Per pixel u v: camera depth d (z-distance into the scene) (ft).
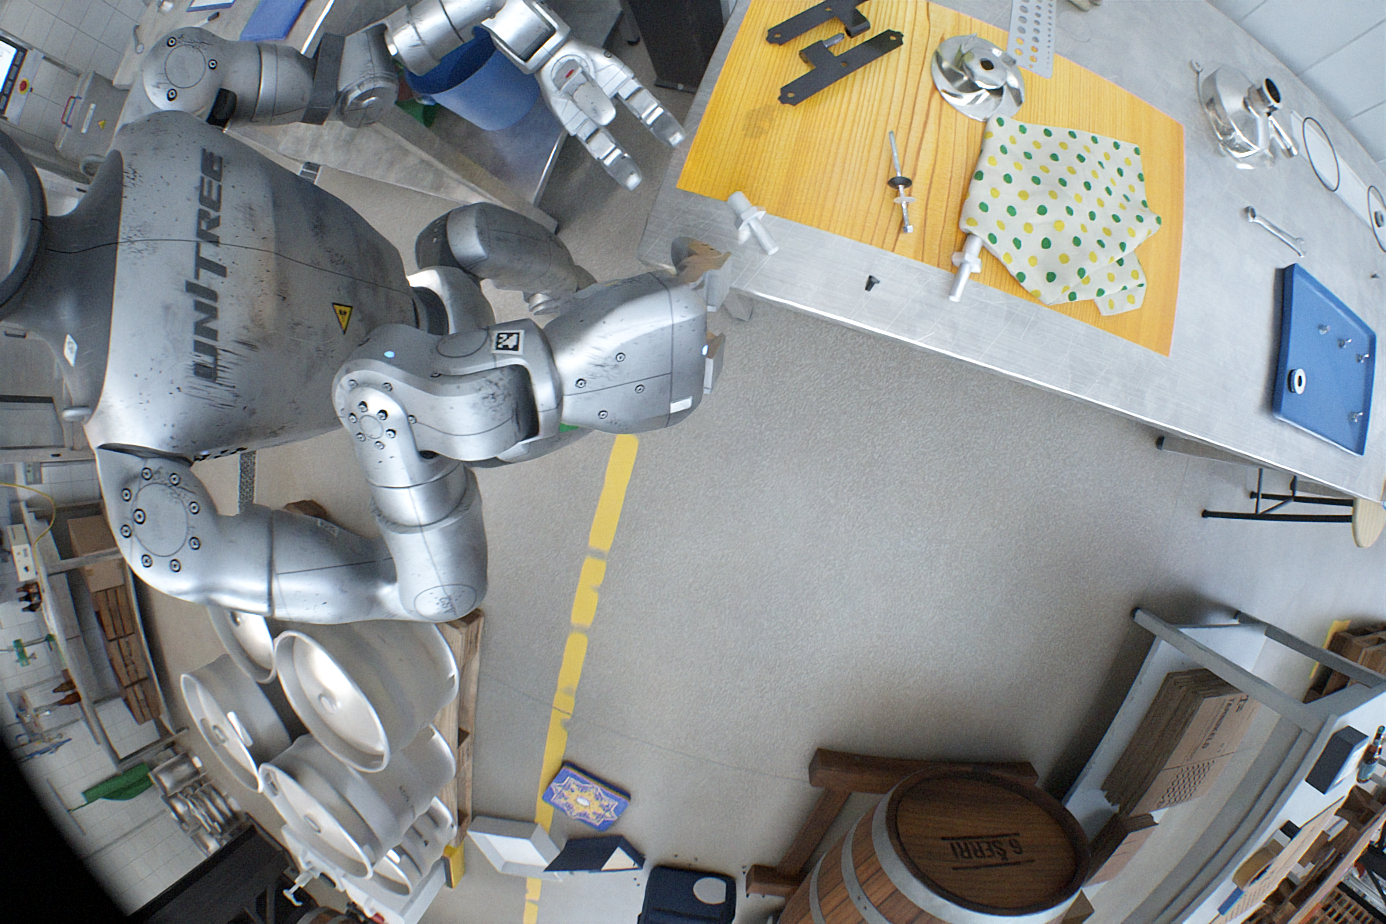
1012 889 1.712
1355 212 1.513
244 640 2.215
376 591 0.694
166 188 0.416
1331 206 1.522
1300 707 1.354
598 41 3.603
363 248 1.034
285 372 0.689
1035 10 1.581
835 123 1.536
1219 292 1.486
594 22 3.622
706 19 3.369
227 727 1.588
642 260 1.515
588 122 1.475
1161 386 1.459
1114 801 2.678
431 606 0.754
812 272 1.500
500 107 3.227
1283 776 1.118
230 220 0.562
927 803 2.792
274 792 2.025
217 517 0.458
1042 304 1.483
